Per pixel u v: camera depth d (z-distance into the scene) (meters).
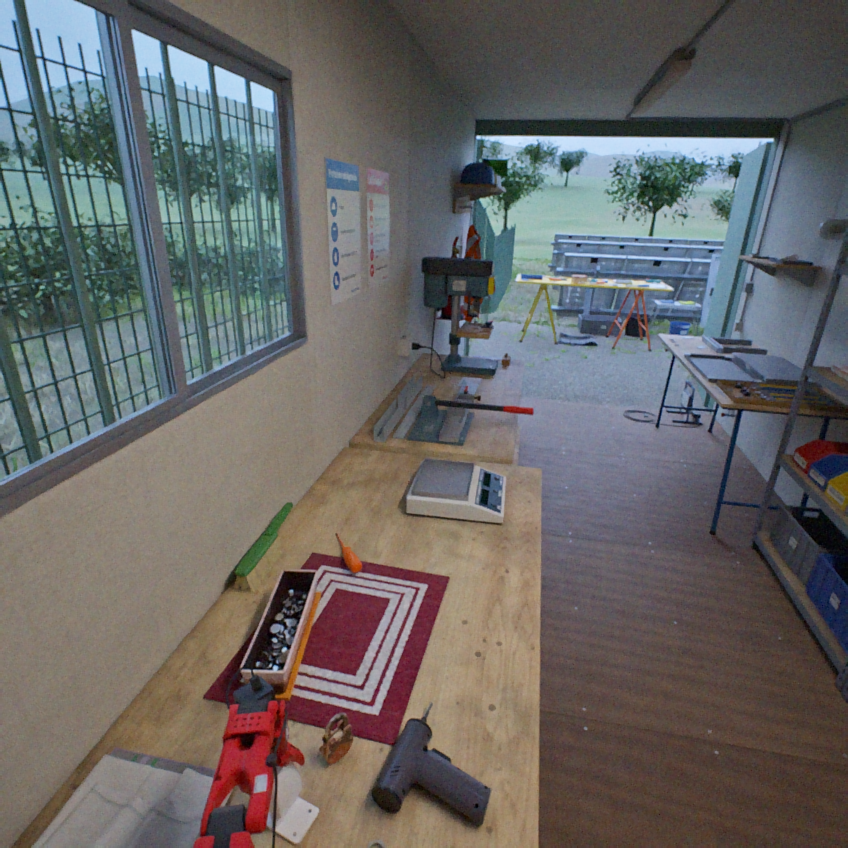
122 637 0.876
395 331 2.463
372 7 1.736
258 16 1.089
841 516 2.159
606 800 1.640
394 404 2.193
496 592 1.197
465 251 4.264
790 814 1.616
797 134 3.724
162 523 0.951
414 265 2.708
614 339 7.640
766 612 2.446
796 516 2.743
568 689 2.021
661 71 2.589
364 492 1.597
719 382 2.994
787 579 2.517
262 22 1.106
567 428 4.457
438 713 0.904
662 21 1.998
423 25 2.120
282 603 1.084
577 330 8.138
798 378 3.030
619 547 2.894
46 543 0.714
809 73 2.648
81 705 0.802
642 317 7.976
